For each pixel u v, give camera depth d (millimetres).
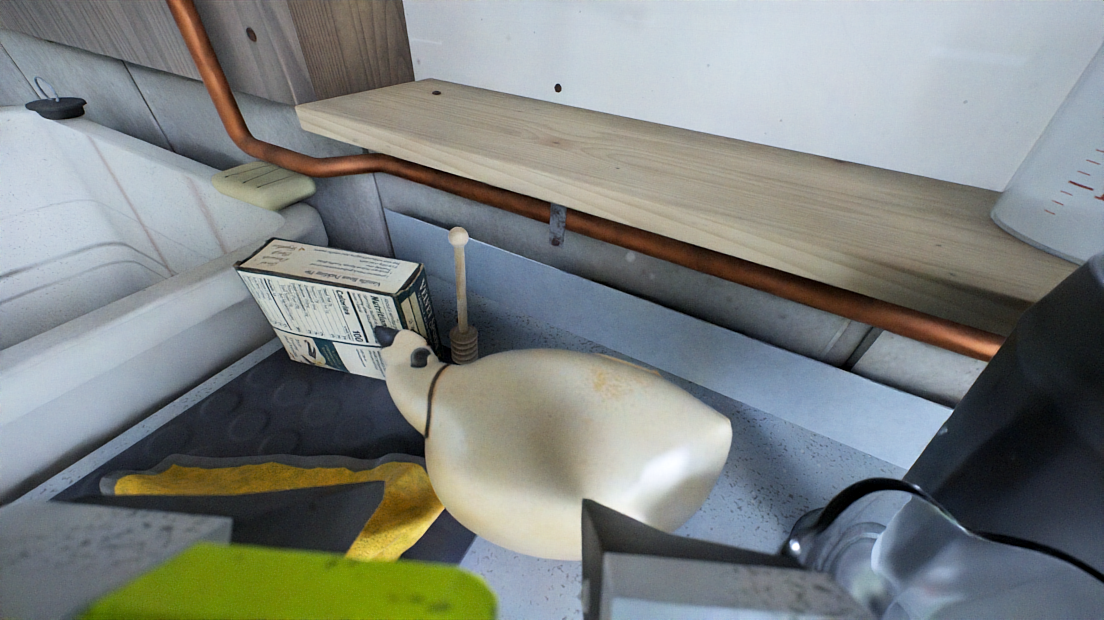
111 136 456
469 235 351
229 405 257
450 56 370
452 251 351
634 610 54
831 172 249
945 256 173
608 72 313
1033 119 222
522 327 338
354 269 233
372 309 230
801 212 199
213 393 263
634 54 297
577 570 202
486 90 361
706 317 282
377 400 267
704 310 279
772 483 244
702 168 239
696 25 270
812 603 56
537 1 308
